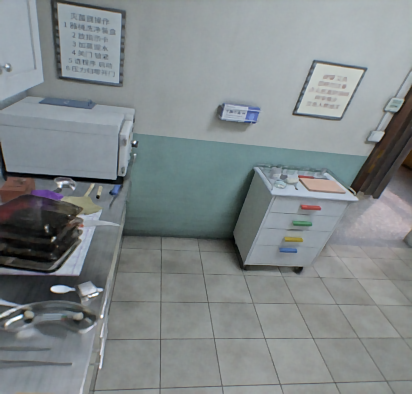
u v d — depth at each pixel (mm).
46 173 1739
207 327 1968
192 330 1932
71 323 939
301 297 2324
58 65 1829
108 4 1681
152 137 2172
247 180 2472
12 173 1734
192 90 1999
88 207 1511
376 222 3594
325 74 1999
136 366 1682
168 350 1790
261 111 2036
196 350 1815
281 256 2386
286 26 1823
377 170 4097
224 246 2762
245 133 2219
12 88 1103
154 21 1748
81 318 947
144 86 1957
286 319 2115
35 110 1643
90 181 1778
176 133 2171
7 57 1061
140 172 2337
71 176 1801
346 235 3234
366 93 2119
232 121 2154
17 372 794
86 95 1960
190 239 2786
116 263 2375
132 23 1744
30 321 927
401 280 2682
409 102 2141
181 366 1716
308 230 2241
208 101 2052
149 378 1634
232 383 1671
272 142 2284
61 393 765
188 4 1713
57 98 1910
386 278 2677
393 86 2106
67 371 813
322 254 2864
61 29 1720
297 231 2233
